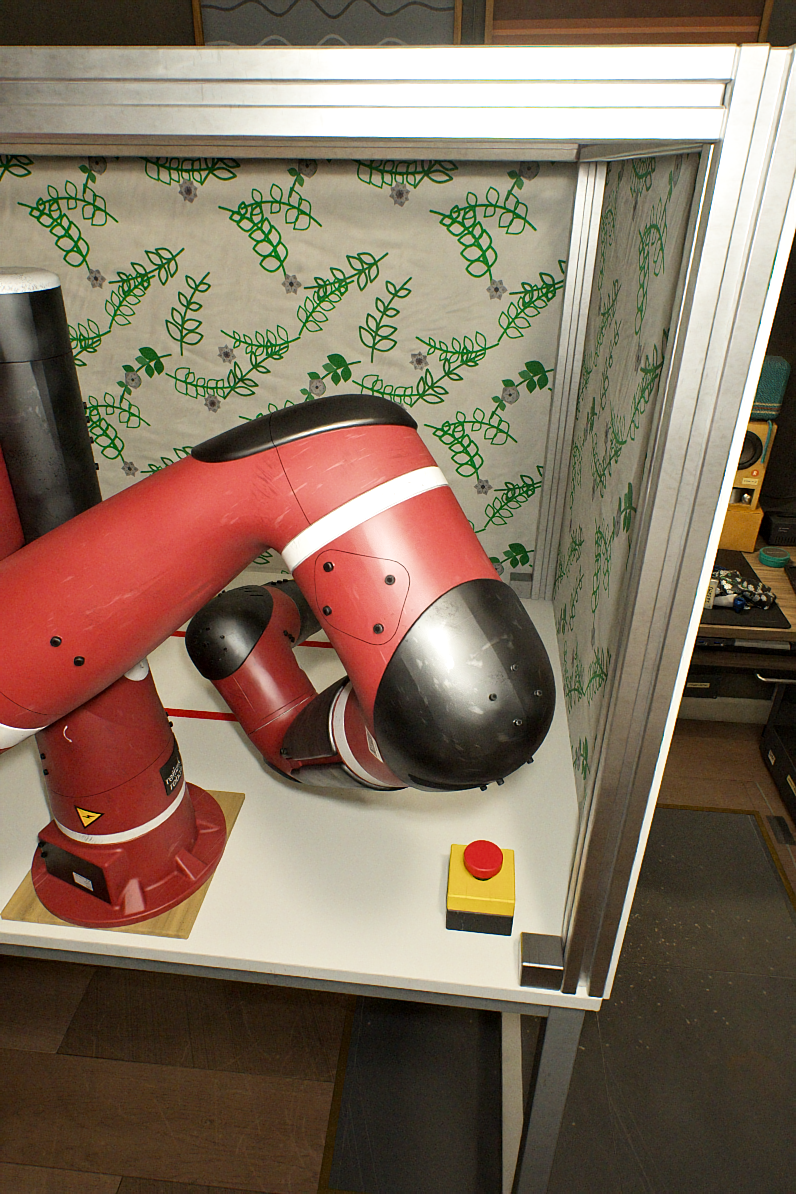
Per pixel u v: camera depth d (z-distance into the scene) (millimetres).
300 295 1210
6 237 1219
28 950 804
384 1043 1546
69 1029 1565
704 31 1563
